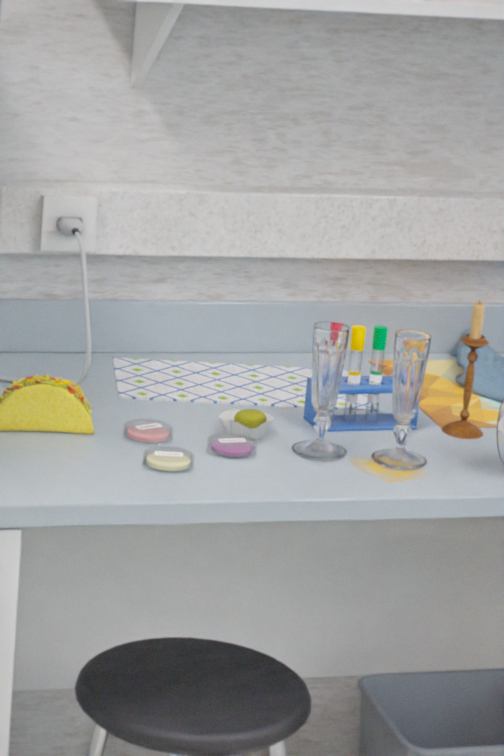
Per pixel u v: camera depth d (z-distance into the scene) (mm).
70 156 3174
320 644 3506
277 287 3329
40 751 3455
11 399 2850
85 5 3113
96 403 3020
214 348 3308
